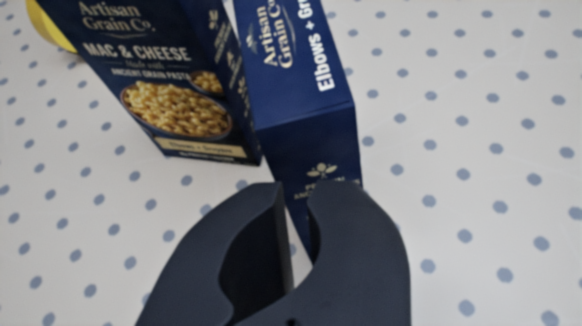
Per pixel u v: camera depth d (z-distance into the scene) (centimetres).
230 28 31.6
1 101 52.1
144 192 42.3
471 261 34.1
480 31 45.8
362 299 10.4
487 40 45.0
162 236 39.5
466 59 44.2
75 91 51.0
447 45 45.5
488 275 33.4
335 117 18.2
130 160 44.5
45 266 39.9
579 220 34.4
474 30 46.0
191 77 30.8
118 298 37.2
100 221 41.4
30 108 50.7
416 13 48.6
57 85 52.0
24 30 58.5
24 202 44.0
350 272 11.2
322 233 12.9
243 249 13.8
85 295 37.8
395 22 48.4
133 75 32.1
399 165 39.3
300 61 19.5
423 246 35.3
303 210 25.2
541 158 37.5
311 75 18.9
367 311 10.1
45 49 55.8
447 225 35.8
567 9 45.4
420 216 36.6
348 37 48.4
